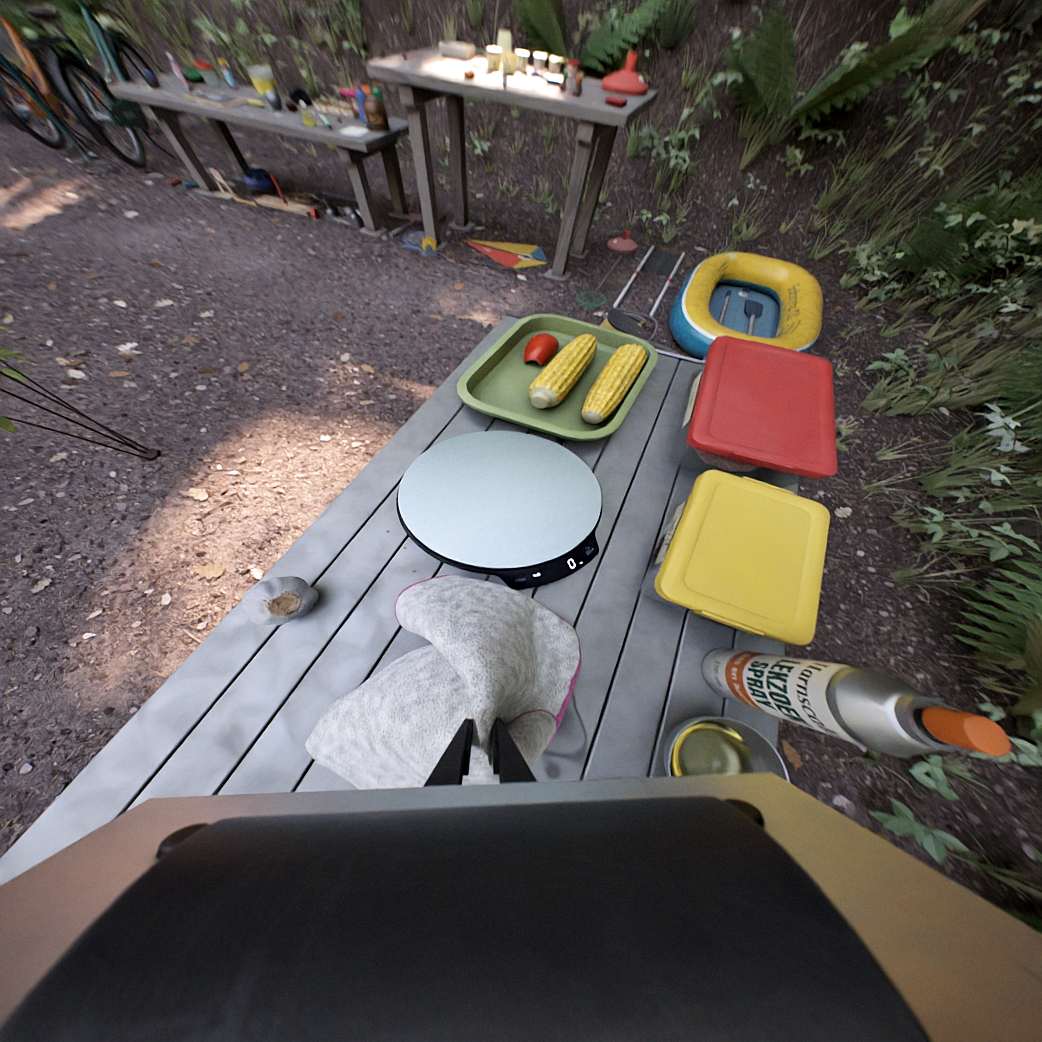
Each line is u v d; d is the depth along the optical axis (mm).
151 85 1801
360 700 210
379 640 278
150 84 1797
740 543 283
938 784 848
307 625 279
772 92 1999
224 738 239
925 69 1900
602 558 329
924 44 1840
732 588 263
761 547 282
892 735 159
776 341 1546
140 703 864
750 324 1873
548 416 409
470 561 283
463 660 160
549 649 269
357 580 301
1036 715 902
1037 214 1835
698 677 282
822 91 1944
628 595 312
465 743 117
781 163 2167
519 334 460
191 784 226
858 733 168
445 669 203
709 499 301
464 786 66
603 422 409
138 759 230
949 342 1905
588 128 1386
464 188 2051
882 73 1792
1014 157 1885
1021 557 1245
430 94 1532
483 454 339
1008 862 835
